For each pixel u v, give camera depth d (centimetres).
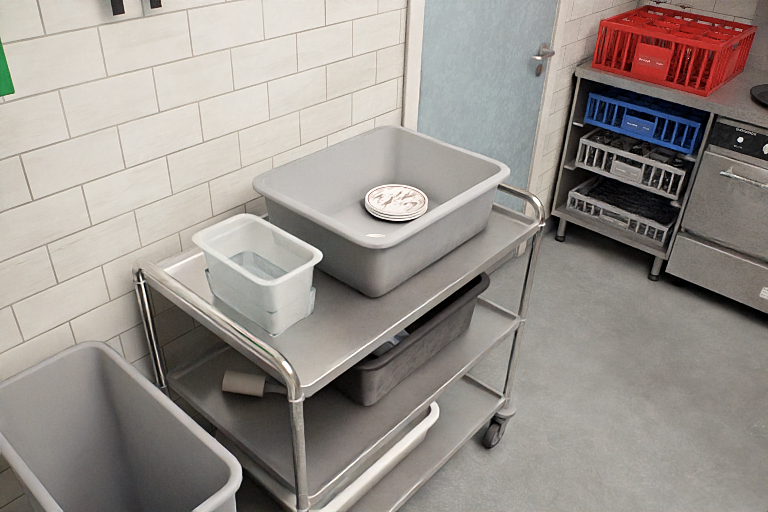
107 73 126.3
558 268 309.4
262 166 167.5
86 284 141.3
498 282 298.1
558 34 258.5
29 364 138.1
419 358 168.7
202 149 151.0
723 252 270.4
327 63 170.6
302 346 129.8
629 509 198.4
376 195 177.9
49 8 113.4
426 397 161.1
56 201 128.6
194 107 144.8
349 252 139.4
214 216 161.8
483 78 231.0
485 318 191.4
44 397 138.0
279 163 171.7
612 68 272.9
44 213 127.7
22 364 136.8
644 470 211.1
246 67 151.3
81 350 140.7
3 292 127.4
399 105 201.0
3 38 109.6
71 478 151.2
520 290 293.4
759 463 214.6
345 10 168.0
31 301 132.8
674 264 287.5
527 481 206.3
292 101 166.5
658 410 233.8
